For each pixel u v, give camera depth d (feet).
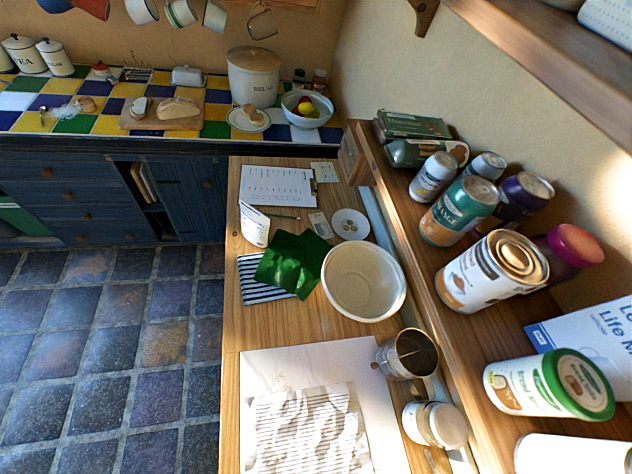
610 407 0.751
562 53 0.623
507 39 0.753
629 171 1.049
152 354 4.558
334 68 4.617
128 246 5.620
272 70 3.745
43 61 3.806
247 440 1.898
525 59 0.706
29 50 3.595
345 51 4.078
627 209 1.059
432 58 2.168
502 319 1.214
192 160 3.830
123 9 3.713
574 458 0.747
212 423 4.154
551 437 0.868
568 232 1.073
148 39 4.056
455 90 1.939
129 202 4.379
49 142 3.218
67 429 3.840
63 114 3.417
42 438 3.735
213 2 3.795
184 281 5.378
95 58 4.162
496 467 0.898
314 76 4.570
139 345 4.610
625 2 0.745
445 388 2.087
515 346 1.148
